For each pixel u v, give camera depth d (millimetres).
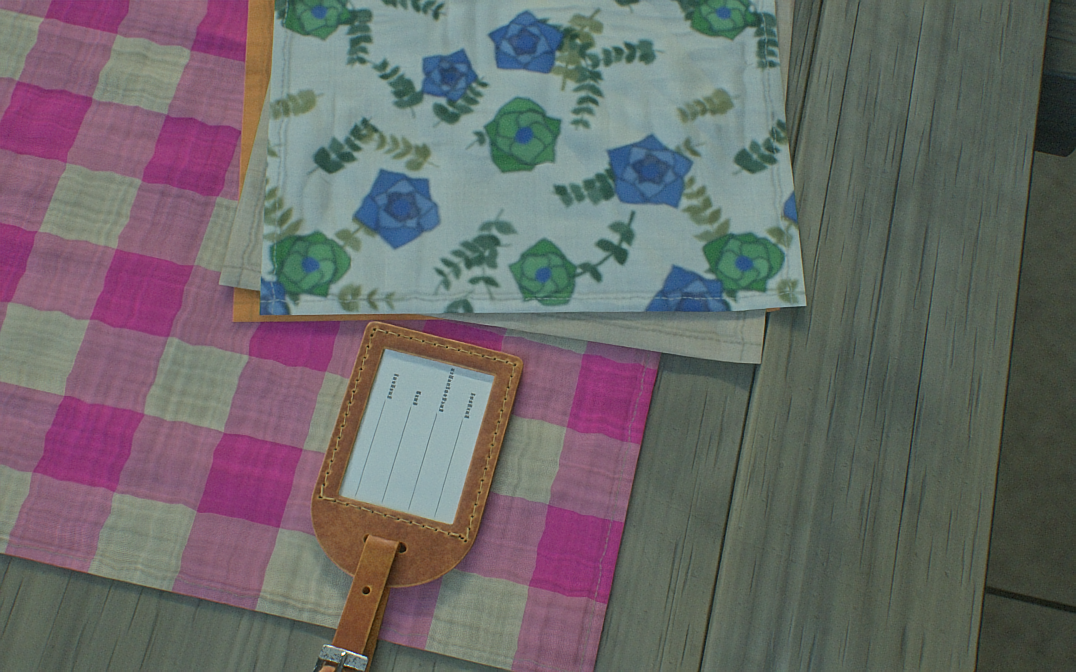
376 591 587
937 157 674
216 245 650
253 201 655
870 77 689
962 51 696
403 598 594
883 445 621
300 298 638
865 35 698
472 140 669
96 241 648
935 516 610
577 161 667
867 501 612
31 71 679
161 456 613
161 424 618
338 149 665
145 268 644
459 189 660
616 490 614
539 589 598
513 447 620
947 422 626
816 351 636
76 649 584
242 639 587
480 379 628
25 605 590
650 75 685
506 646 589
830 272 650
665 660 590
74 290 639
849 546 604
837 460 618
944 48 696
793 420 624
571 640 591
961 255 656
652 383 633
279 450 616
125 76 680
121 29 689
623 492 614
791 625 591
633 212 658
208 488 609
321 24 689
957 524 609
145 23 691
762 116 681
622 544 607
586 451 620
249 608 591
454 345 631
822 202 663
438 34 690
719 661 585
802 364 634
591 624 593
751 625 591
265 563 598
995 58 695
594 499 613
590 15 697
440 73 682
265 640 588
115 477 609
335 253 646
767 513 608
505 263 647
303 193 656
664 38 693
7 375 624
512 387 625
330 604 592
